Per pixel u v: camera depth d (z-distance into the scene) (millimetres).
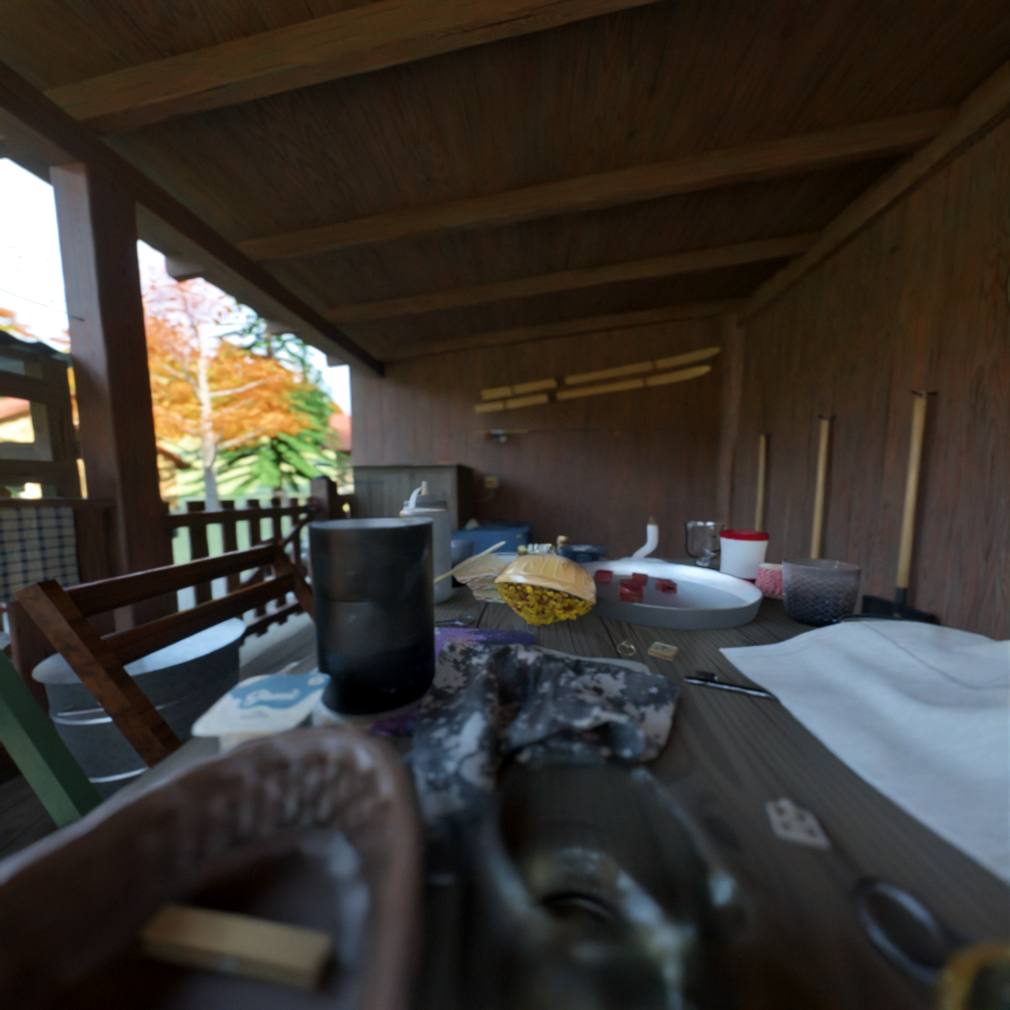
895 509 1435
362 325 2368
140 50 895
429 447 2834
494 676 290
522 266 1895
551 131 1191
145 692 798
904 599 1356
